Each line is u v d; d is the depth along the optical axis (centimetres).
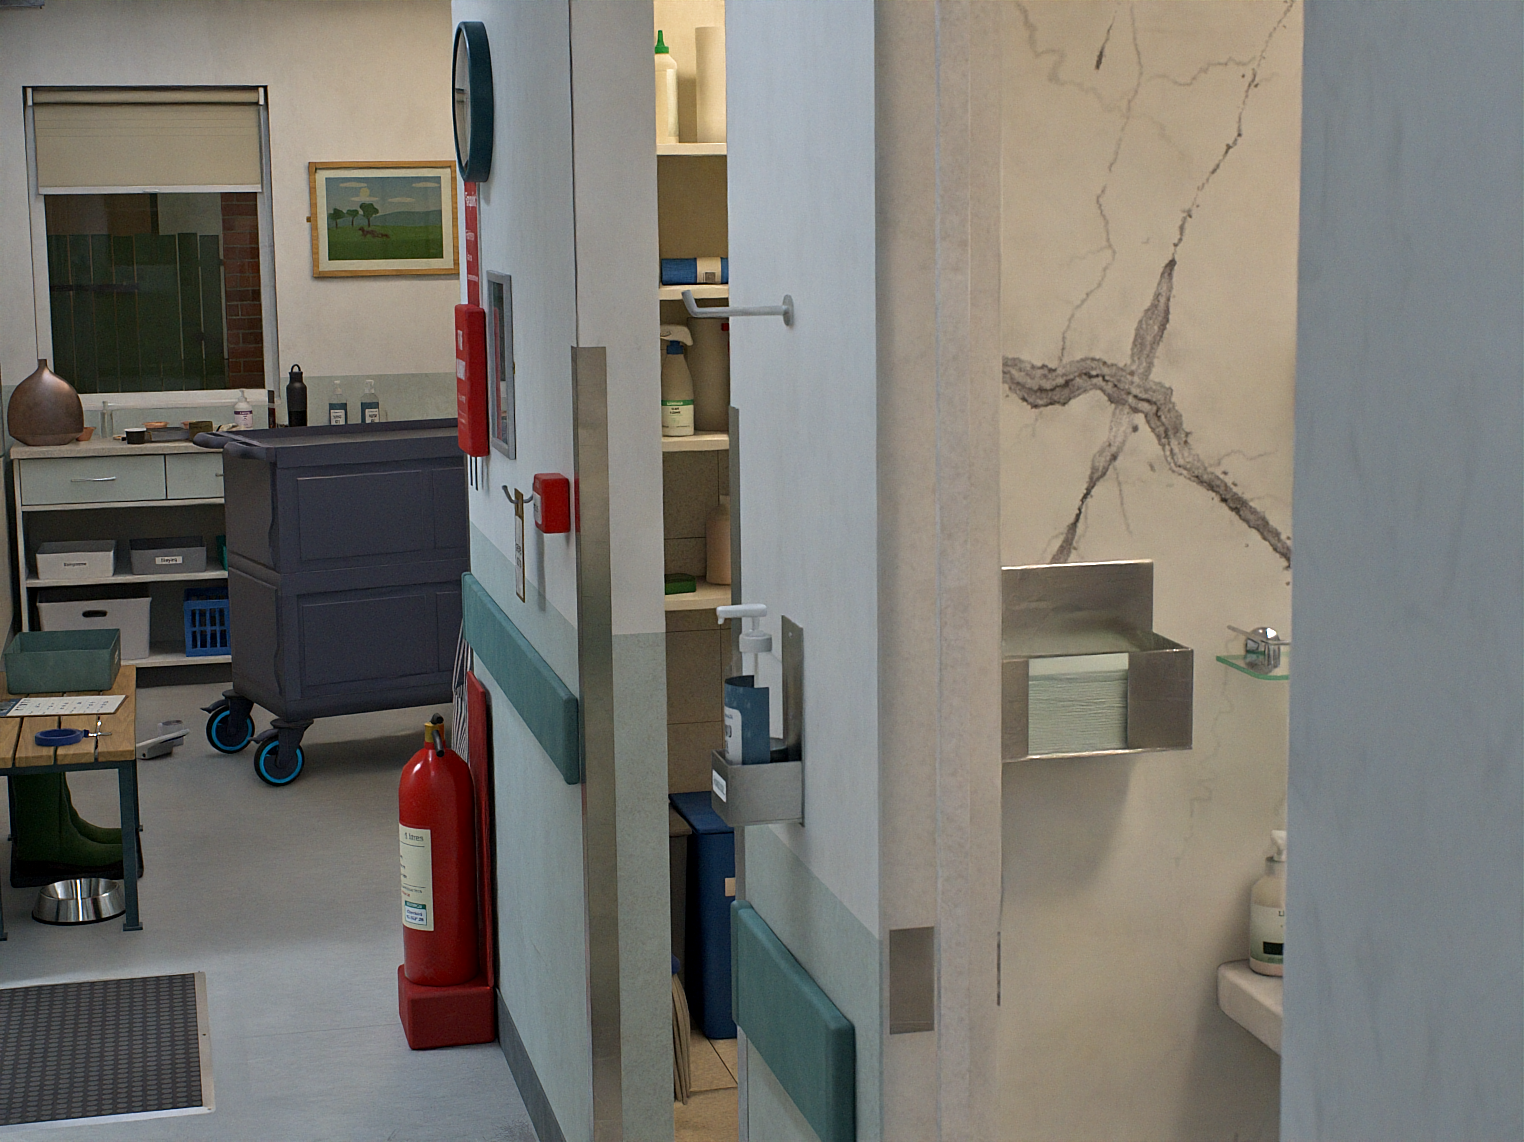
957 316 222.7
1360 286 116.7
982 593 232.2
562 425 402.6
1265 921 282.1
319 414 926.8
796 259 252.5
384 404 931.9
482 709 506.8
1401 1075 112.0
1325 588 124.1
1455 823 103.4
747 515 278.9
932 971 232.6
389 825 693.9
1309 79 125.6
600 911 399.3
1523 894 95.0
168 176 907.3
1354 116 117.3
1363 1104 118.6
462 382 495.7
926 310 227.0
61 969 570.3
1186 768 284.7
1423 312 106.7
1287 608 284.8
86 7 887.2
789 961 264.4
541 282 416.9
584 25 378.7
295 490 729.8
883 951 235.0
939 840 229.9
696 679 538.3
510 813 487.5
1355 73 117.0
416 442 744.7
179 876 645.5
